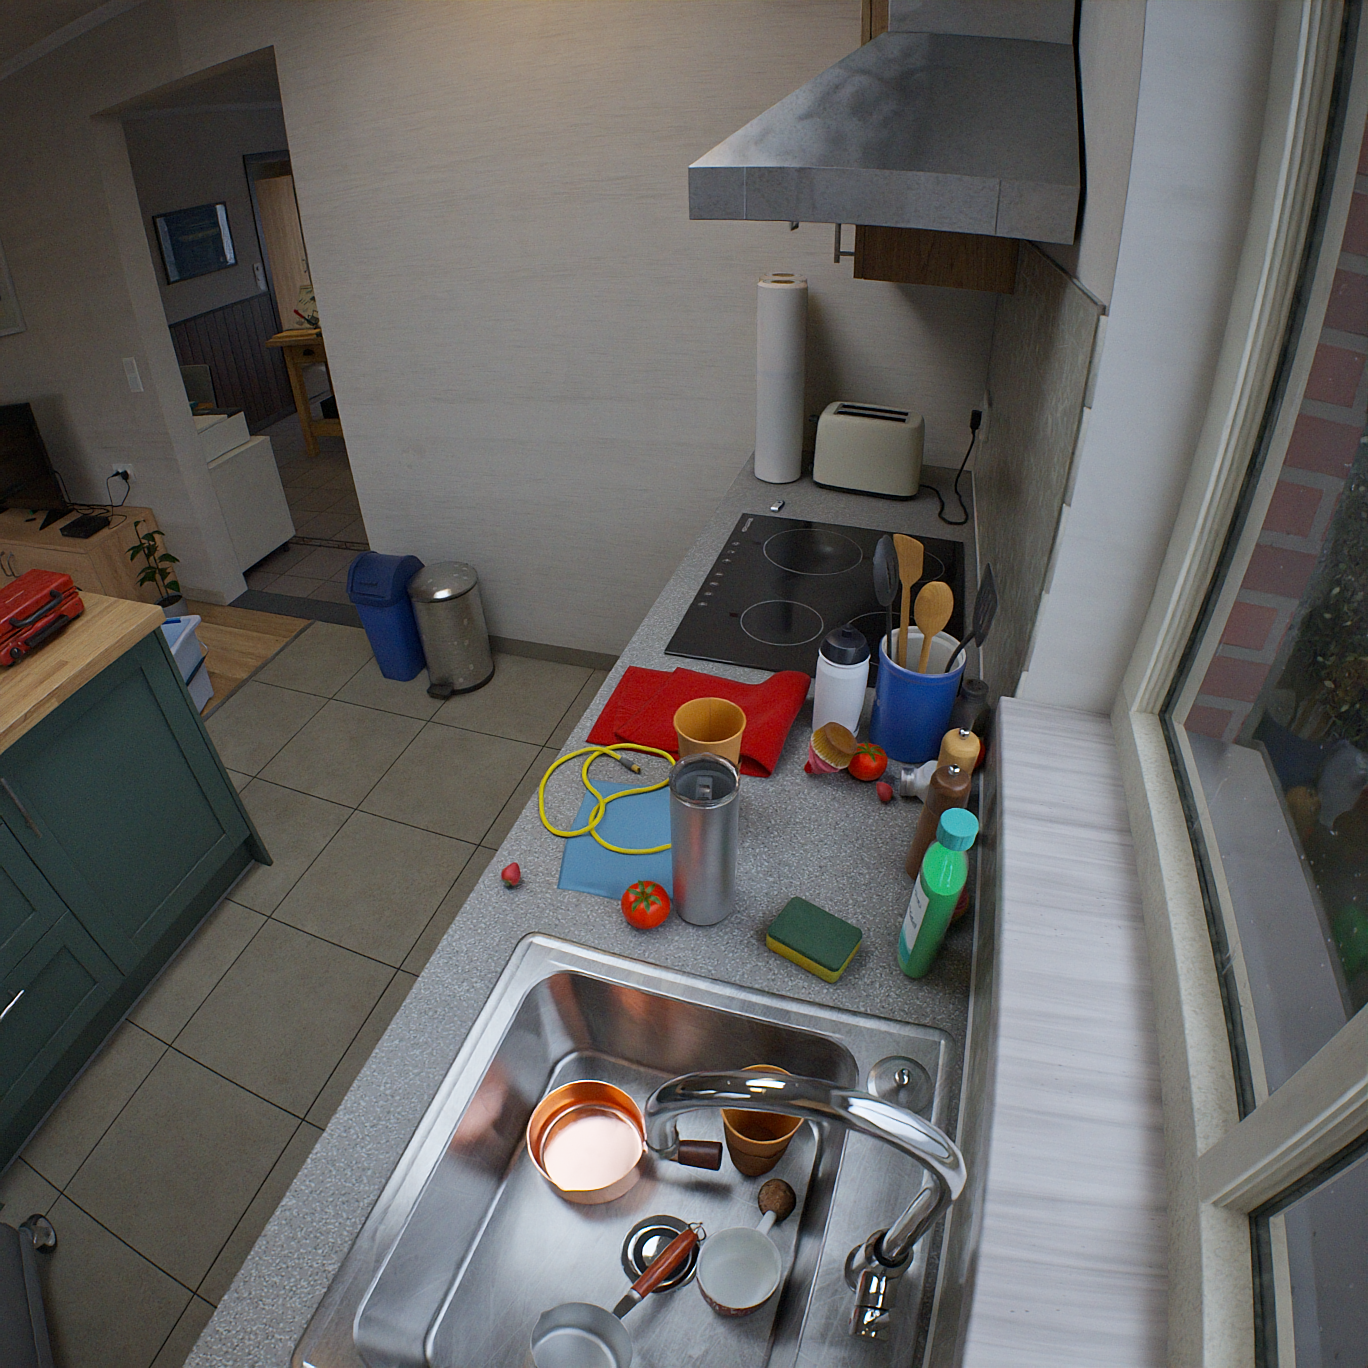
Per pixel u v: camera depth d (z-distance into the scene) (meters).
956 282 1.351
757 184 0.862
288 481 4.687
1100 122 0.668
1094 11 0.662
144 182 4.110
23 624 1.392
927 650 0.984
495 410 2.374
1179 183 0.553
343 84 1.857
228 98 4.257
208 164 4.545
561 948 0.874
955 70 0.794
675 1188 0.791
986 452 1.676
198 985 1.787
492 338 2.229
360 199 2.069
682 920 0.905
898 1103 0.693
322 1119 1.516
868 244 1.365
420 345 2.315
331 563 3.681
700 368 2.092
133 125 3.875
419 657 2.865
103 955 1.558
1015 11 0.757
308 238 2.195
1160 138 0.537
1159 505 0.733
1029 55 0.769
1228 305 0.597
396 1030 0.789
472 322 2.216
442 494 2.633
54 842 1.415
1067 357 0.799
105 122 2.176
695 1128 0.850
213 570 3.300
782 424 1.839
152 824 1.695
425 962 1.869
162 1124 1.469
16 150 2.264
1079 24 0.750
